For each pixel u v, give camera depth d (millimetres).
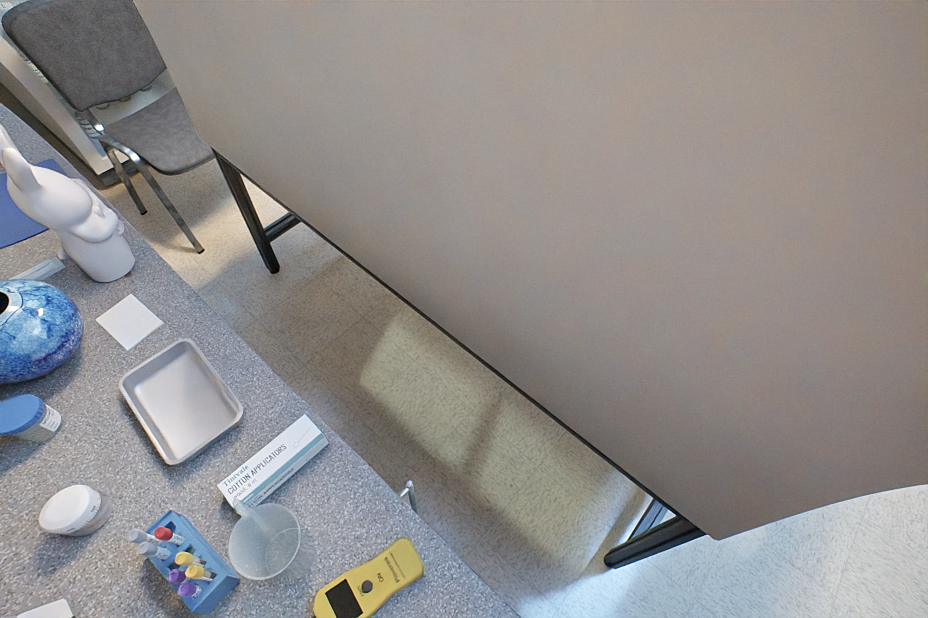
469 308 1049
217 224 2307
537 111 601
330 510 773
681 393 751
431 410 1828
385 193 983
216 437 798
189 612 689
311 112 982
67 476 787
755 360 613
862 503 1691
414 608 702
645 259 632
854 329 500
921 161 386
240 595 703
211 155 1958
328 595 681
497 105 638
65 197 854
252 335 1982
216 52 1105
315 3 758
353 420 1797
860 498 1700
